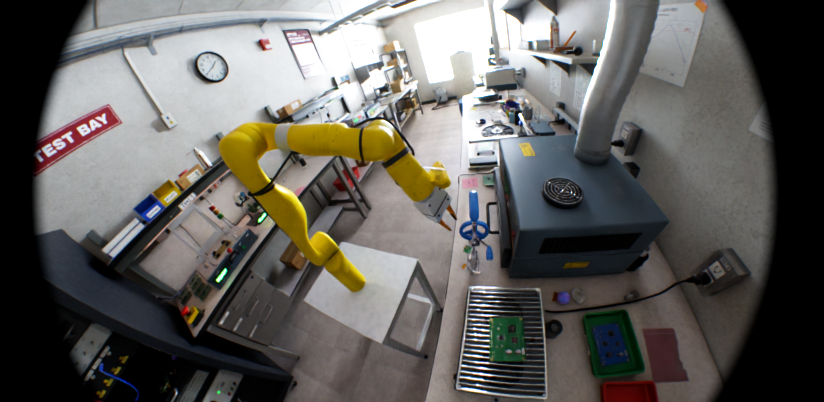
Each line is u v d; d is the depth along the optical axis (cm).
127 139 65.2
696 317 20.0
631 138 45.7
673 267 30.4
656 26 25.3
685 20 16.8
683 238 28.1
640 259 33.2
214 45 111.1
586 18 54.6
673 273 30.1
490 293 46.1
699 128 21.9
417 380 95.6
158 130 83.6
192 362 52.9
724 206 17.1
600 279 40.2
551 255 39.5
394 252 184.0
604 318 32.7
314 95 238.7
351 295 77.1
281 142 36.5
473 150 109.7
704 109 19.6
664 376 17.1
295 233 49.8
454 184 235.2
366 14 219.6
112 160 57.7
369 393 94.1
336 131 34.7
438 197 48.7
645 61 33.6
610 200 32.5
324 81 255.0
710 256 18.3
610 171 38.1
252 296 97.3
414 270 80.0
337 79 274.0
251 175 35.5
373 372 105.0
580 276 43.6
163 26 65.1
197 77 104.4
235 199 113.6
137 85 65.4
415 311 134.1
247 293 94.6
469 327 41.2
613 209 30.7
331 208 238.2
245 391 71.3
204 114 115.2
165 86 83.2
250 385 75.3
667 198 34.3
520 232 37.2
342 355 118.2
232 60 130.0
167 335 48.9
